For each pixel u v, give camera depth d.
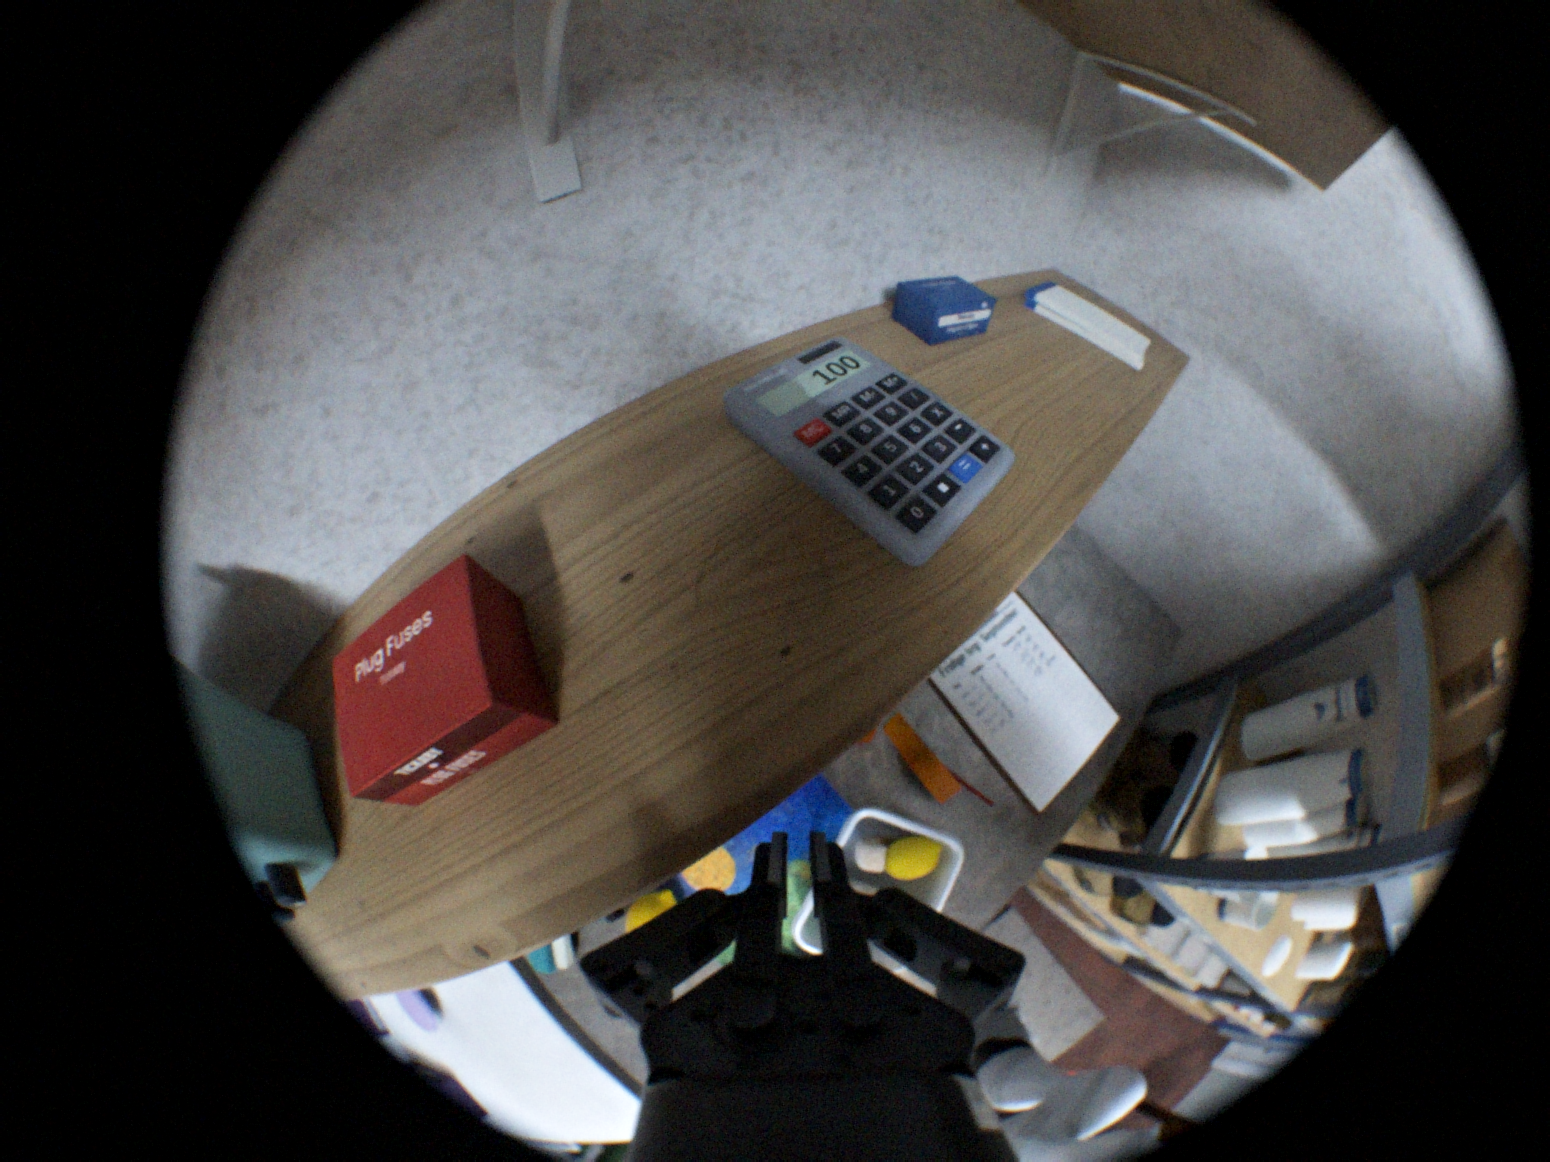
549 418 0.200
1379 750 0.222
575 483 0.196
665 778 0.127
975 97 0.189
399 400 0.116
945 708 0.534
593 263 0.156
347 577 0.126
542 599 0.158
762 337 0.276
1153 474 0.559
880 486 0.186
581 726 0.132
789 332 0.285
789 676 0.153
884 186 0.230
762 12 0.082
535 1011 0.190
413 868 0.071
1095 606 0.636
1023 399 0.263
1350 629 0.301
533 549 0.172
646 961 0.062
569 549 0.174
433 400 0.134
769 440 0.201
